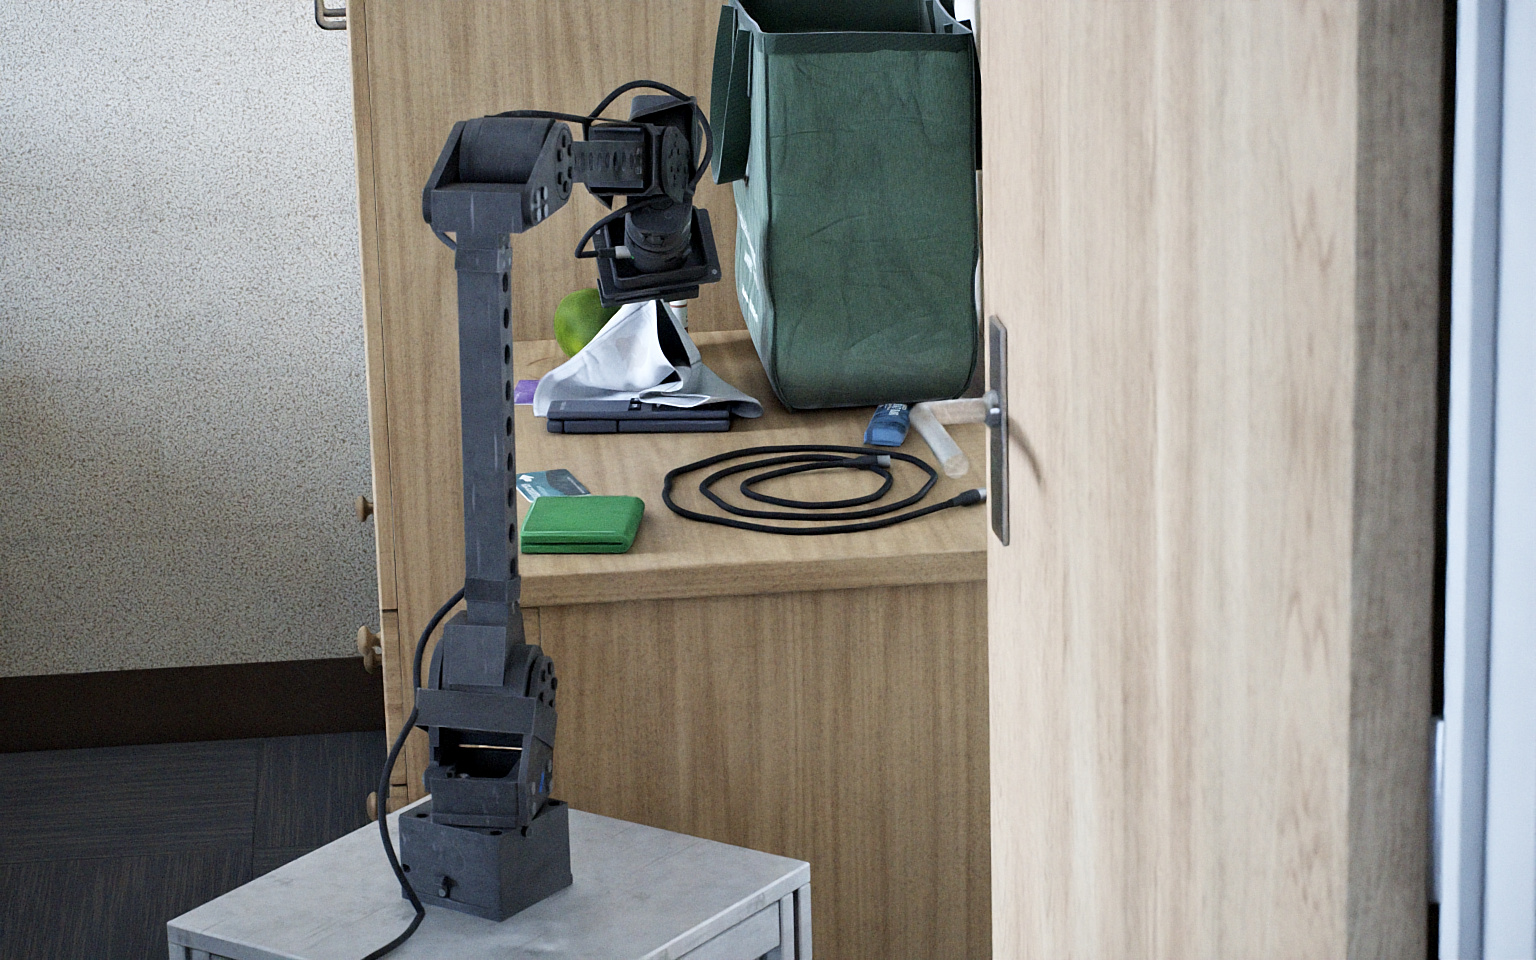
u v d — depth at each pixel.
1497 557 1.791
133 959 4.484
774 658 3.317
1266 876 2.073
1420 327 1.848
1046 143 2.517
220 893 4.664
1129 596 2.359
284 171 4.975
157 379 5.029
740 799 3.347
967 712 3.347
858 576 3.295
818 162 3.629
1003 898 2.838
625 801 3.336
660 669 3.309
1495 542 1.793
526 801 3.019
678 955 2.991
